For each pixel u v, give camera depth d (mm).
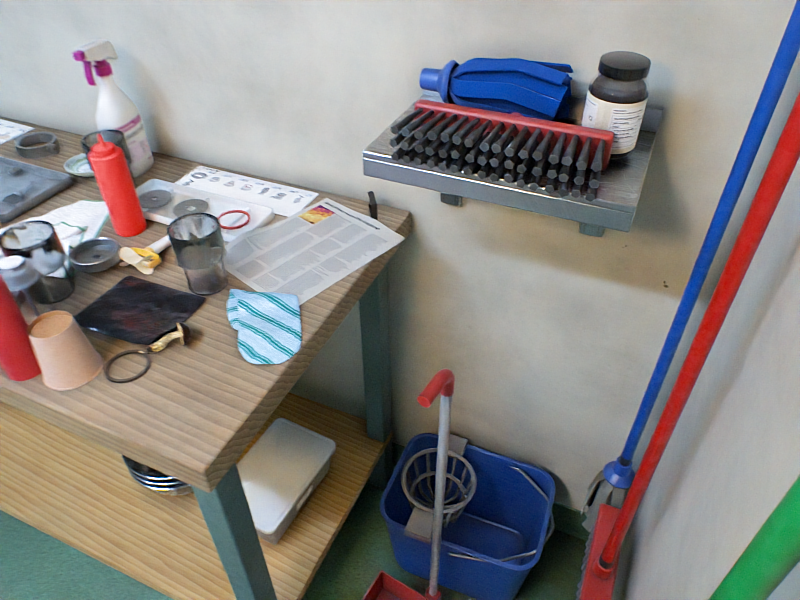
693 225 984
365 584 1514
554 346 1259
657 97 891
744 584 340
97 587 1511
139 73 1276
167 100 1289
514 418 1445
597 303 1151
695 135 901
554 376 1310
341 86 1096
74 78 1364
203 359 887
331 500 1447
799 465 482
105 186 1059
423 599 1408
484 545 1586
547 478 1447
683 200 966
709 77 847
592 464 1429
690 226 987
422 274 1289
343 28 1027
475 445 1570
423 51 994
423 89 1021
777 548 311
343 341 1535
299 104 1157
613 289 1118
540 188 789
